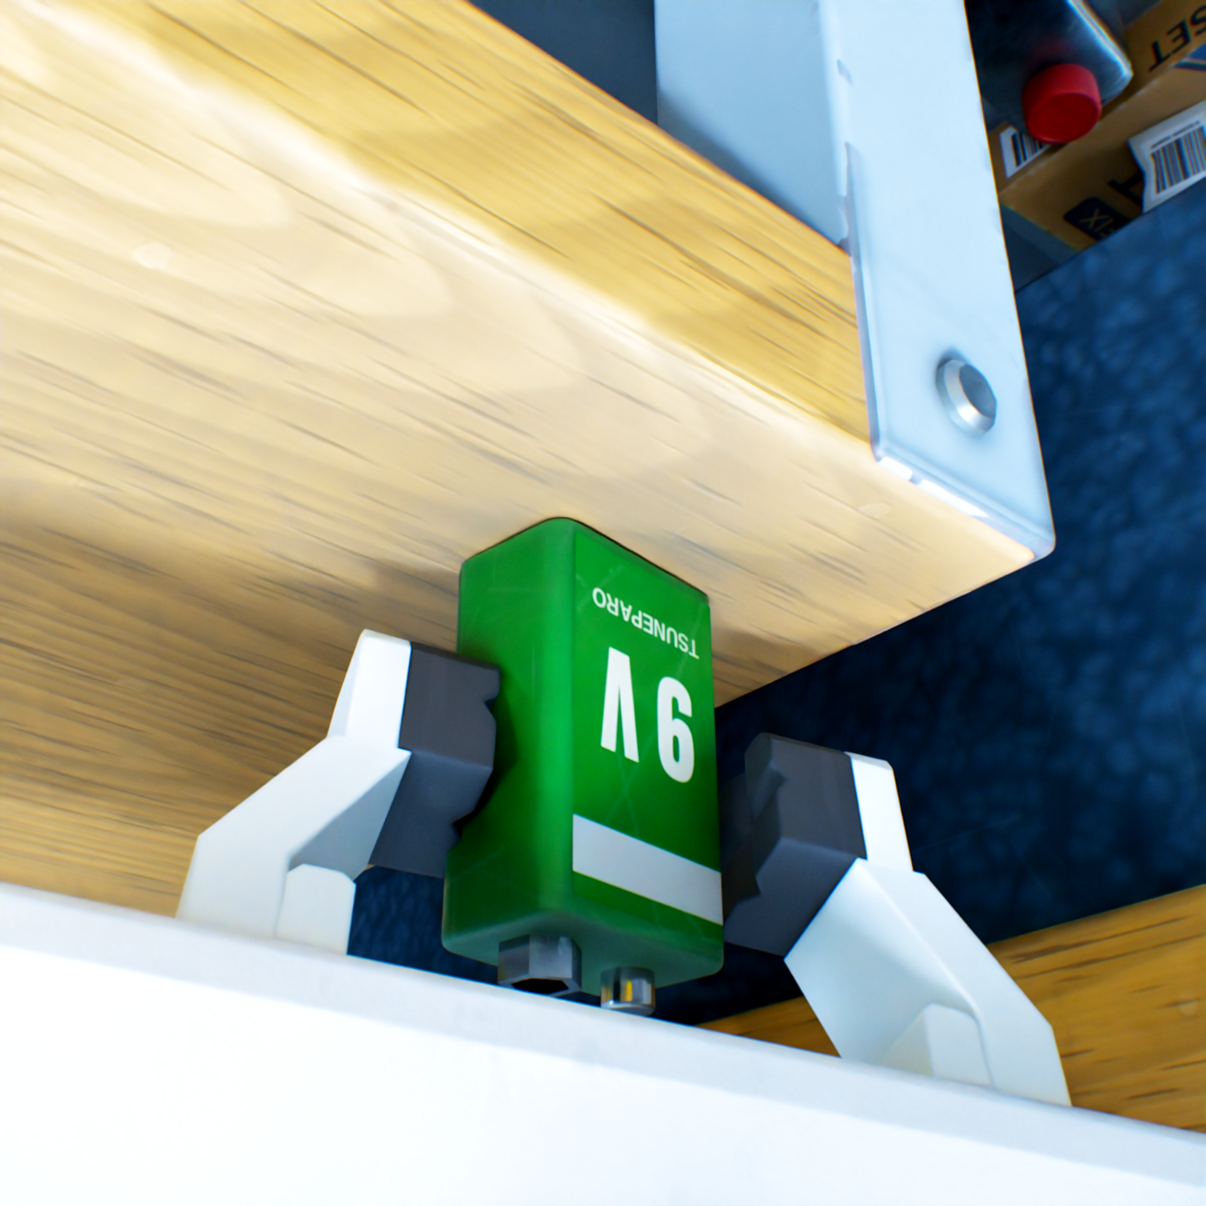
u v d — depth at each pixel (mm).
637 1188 112
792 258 165
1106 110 866
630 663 166
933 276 183
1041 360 281
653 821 160
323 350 144
